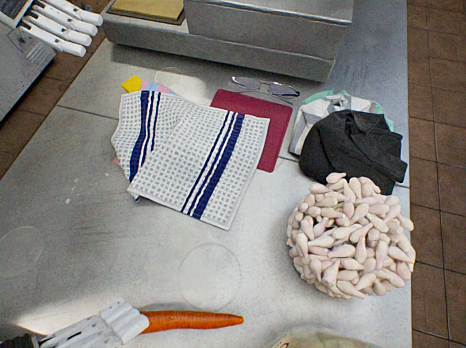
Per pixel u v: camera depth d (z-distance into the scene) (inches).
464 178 54.86
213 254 15.11
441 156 57.22
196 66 21.72
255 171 17.41
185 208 16.19
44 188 17.00
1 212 16.31
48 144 18.50
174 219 16.03
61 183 17.15
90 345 9.47
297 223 13.49
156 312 13.16
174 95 19.38
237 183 16.92
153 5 20.48
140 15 20.29
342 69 21.45
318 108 17.54
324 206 12.88
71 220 16.05
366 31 23.51
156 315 12.98
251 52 19.36
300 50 18.09
